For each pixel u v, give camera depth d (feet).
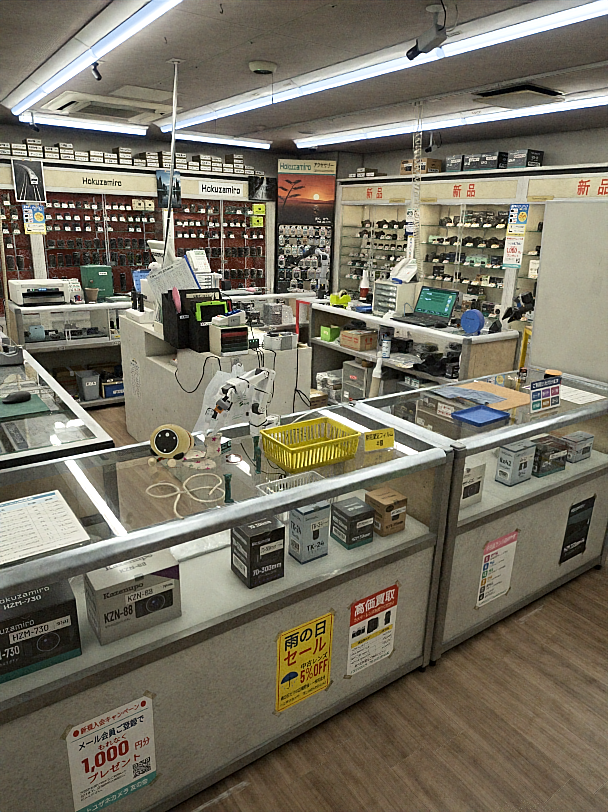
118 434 14.604
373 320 14.816
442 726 6.409
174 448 5.537
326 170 24.877
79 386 16.317
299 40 9.740
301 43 9.901
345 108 15.476
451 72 11.475
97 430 6.467
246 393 10.195
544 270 9.383
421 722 6.451
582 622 8.175
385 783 5.736
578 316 9.083
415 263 15.235
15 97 15.000
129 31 8.694
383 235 23.548
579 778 5.853
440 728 6.382
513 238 18.344
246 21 8.883
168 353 13.022
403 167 21.953
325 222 25.549
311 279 26.224
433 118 16.213
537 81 11.967
